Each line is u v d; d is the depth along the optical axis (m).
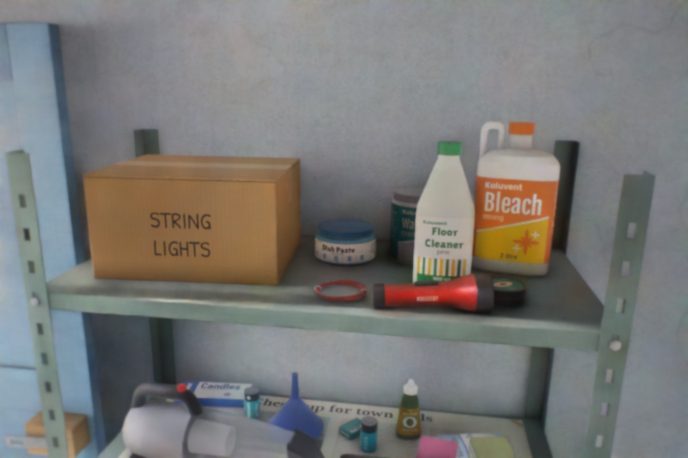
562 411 1.216
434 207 0.827
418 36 1.064
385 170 1.139
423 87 1.087
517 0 1.023
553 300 0.849
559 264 1.016
